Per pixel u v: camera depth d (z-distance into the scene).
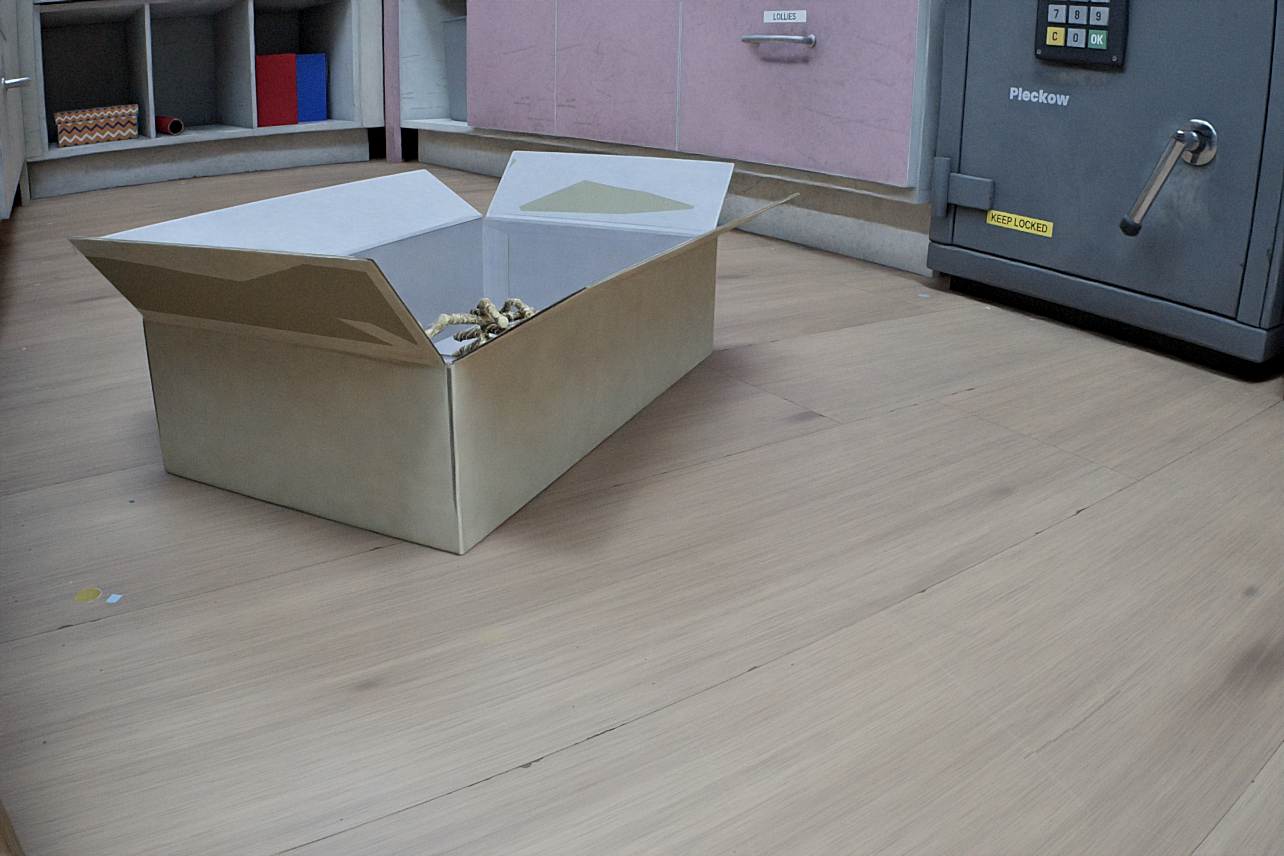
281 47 2.810
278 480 0.534
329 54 2.588
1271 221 0.756
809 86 1.217
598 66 1.616
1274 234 0.757
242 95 2.413
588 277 0.874
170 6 2.218
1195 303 0.843
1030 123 0.961
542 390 0.550
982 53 0.990
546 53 1.752
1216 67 0.766
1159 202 0.854
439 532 0.495
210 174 2.351
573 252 0.871
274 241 0.678
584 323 0.588
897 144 1.117
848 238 1.311
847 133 1.181
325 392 0.496
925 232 1.194
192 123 2.728
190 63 2.660
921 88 1.083
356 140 2.558
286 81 2.409
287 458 0.525
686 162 0.853
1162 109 0.826
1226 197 0.791
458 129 2.178
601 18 1.580
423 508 0.494
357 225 0.759
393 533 0.509
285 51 2.822
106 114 2.198
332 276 0.414
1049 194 0.962
